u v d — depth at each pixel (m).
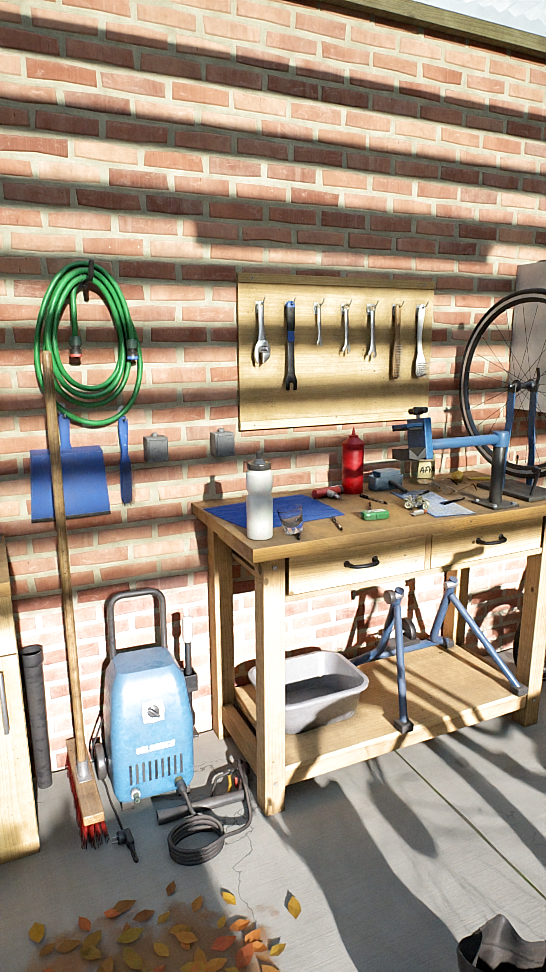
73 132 1.773
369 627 2.608
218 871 1.737
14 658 1.590
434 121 2.251
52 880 1.707
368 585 1.919
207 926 1.572
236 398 2.152
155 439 1.995
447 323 2.456
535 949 1.189
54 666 2.076
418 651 2.638
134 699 1.903
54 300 1.749
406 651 2.533
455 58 2.228
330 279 2.178
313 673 2.362
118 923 1.579
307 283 2.145
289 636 2.447
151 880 1.708
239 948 1.509
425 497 2.200
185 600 2.225
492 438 2.024
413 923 1.577
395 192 2.241
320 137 2.081
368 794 2.033
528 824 1.901
